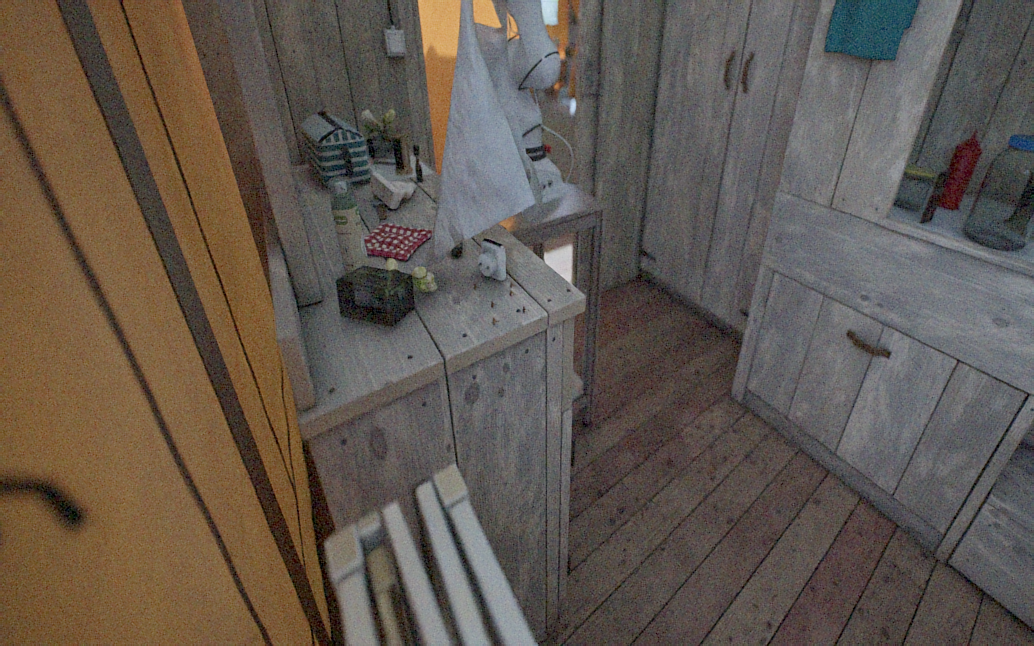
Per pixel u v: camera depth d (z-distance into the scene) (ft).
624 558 4.271
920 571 4.273
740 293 6.889
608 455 5.288
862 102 4.064
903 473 4.720
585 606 3.906
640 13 6.726
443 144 9.622
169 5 3.689
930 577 4.238
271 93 1.872
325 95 4.426
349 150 3.748
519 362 2.346
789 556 4.346
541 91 28.756
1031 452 4.288
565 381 2.671
